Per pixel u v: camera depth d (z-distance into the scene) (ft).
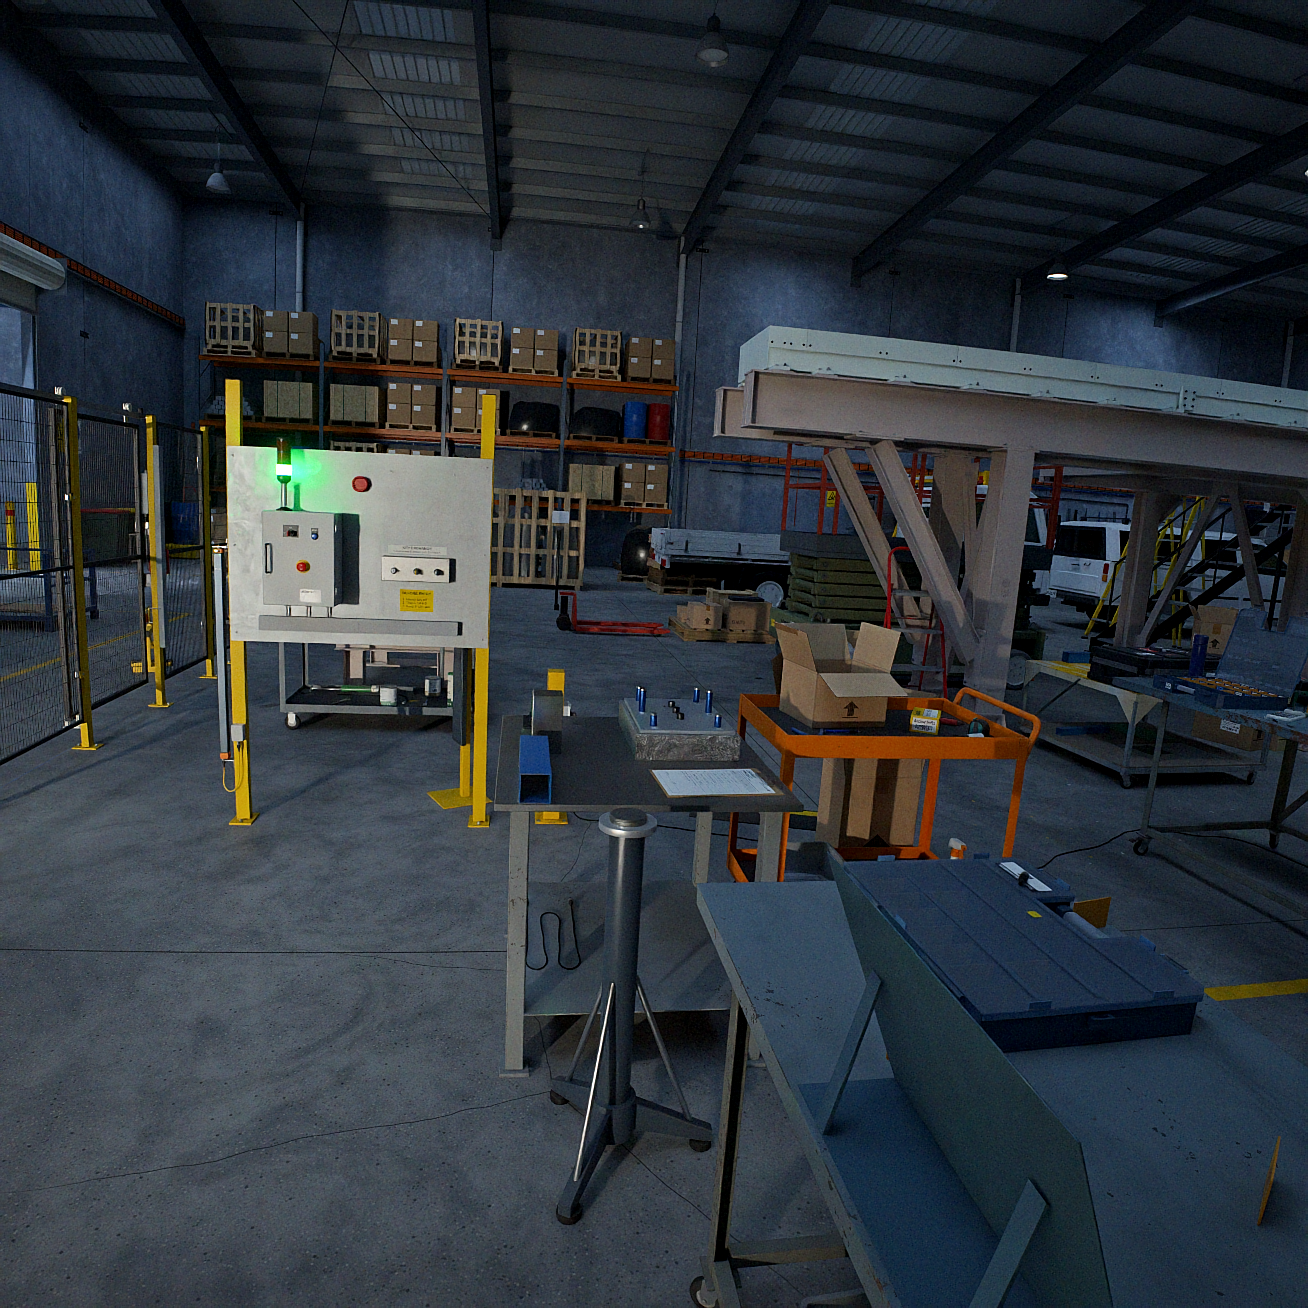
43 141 42.799
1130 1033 3.555
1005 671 19.305
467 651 13.762
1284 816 13.645
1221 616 17.218
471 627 12.697
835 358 18.036
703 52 33.617
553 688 13.186
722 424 20.424
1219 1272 2.367
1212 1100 3.169
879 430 18.171
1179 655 16.851
